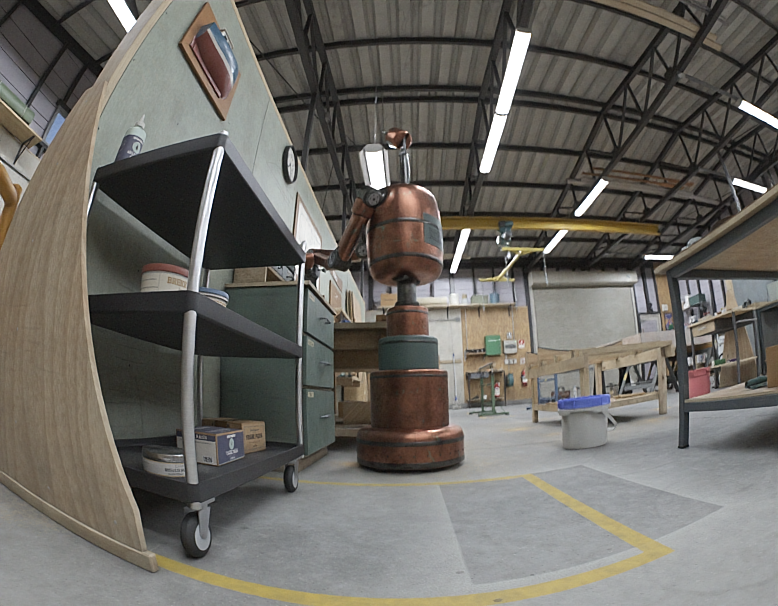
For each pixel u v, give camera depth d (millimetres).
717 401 998
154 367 1090
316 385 1795
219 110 1480
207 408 1450
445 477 1458
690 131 4924
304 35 2820
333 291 4449
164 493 524
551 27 3331
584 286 9602
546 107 4905
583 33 3368
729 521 419
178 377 1246
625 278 9310
